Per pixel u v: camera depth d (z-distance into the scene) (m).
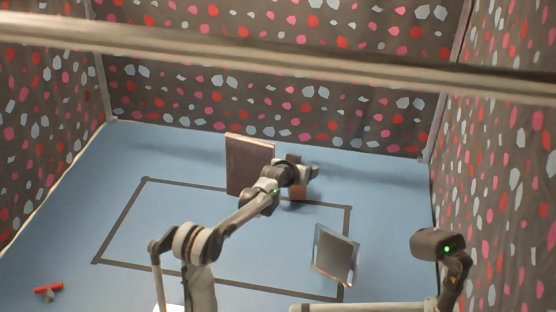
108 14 1.789
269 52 0.447
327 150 1.954
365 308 0.953
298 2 1.652
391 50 1.697
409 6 1.599
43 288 1.398
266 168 1.213
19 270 1.464
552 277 0.751
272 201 1.079
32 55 1.528
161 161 1.865
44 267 1.476
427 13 1.603
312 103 1.867
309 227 1.638
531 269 0.842
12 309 1.365
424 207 1.730
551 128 0.836
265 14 1.693
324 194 1.761
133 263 1.499
